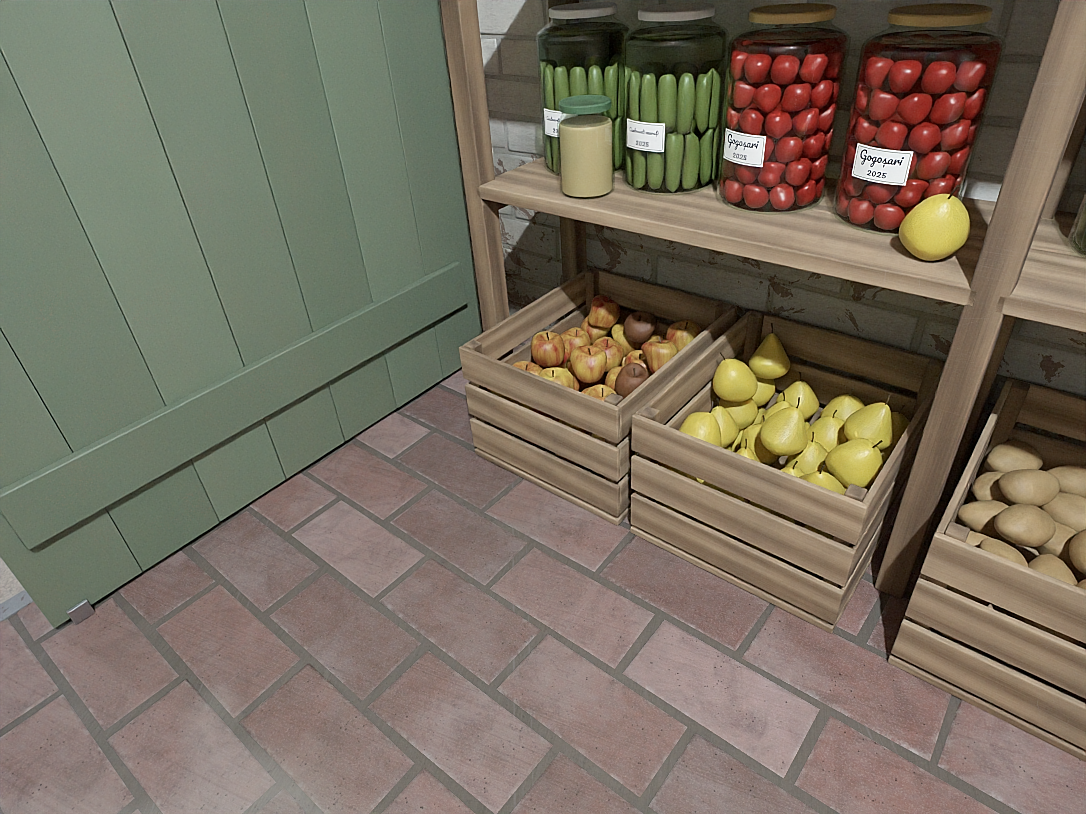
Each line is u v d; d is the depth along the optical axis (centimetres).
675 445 99.5
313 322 125.2
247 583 113.0
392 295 136.2
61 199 89.1
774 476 90.6
